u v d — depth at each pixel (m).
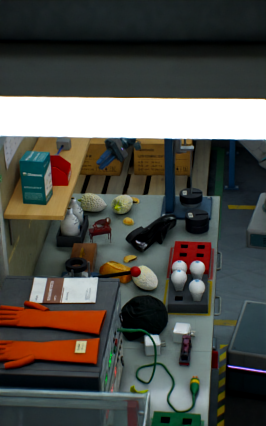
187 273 3.954
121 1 0.789
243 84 0.780
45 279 3.297
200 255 4.050
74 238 4.175
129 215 4.431
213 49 0.787
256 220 4.169
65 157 3.879
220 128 0.810
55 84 0.796
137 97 0.795
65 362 2.901
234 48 0.787
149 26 0.797
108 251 4.157
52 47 0.802
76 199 4.583
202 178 6.219
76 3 0.794
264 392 4.472
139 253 4.135
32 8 0.800
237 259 5.612
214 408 4.480
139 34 0.801
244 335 4.527
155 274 3.985
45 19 0.803
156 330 3.578
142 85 0.789
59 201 3.553
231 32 0.792
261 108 0.810
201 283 3.707
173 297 3.764
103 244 4.210
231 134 0.814
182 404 3.271
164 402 3.282
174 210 4.435
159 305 3.614
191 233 4.271
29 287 3.266
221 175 6.560
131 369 3.443
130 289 3.893
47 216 3.465
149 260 4.083
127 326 3.577
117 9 0.793
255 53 0.775
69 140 3.924
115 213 4.452
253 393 4.491
